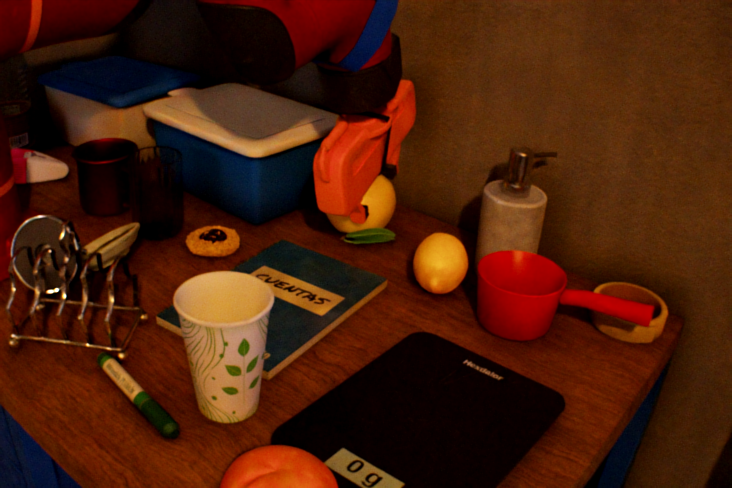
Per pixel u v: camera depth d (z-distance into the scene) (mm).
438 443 582
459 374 664
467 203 950
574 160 832
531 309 720
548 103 828
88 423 595
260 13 594
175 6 1179
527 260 792
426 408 620
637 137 770
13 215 816
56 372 651
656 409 864
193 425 608
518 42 824
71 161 1097
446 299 810
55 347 684
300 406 641
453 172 947
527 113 850
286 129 920
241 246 888
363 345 727
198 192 989
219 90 1057
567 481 570
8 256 809
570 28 776
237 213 947
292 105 1012
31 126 1077
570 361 719
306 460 481
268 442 597
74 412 606
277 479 462
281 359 681
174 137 974
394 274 852
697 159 732
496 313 737
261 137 892
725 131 700
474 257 865
